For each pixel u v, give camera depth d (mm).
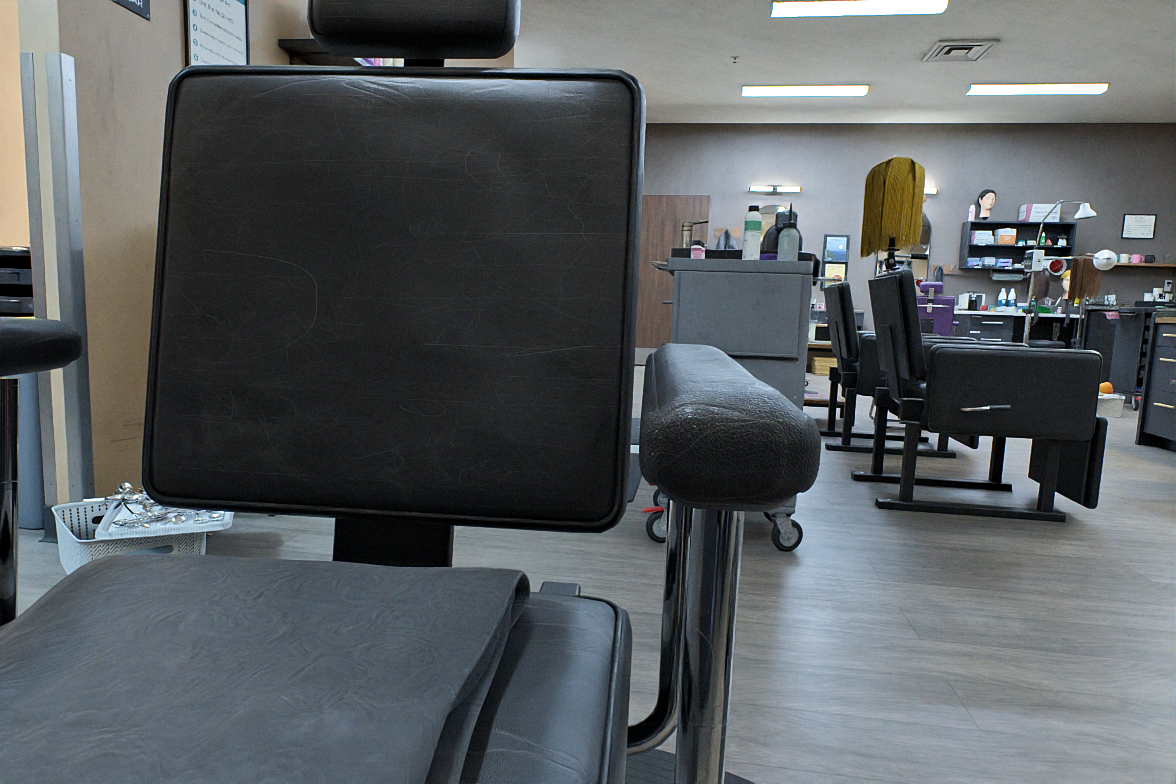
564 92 673
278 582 506
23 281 2799
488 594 506
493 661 466
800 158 8531
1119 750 1229
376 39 710
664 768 1126
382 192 671
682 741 314
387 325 669
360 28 706
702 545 292
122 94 2080
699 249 2307
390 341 669
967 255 8165
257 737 342
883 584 1950
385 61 3431
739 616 1712
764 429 245
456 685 381
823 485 3051
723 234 8671
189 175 693
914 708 1337
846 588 1912
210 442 685
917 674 1465
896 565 2103
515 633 551
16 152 3314
